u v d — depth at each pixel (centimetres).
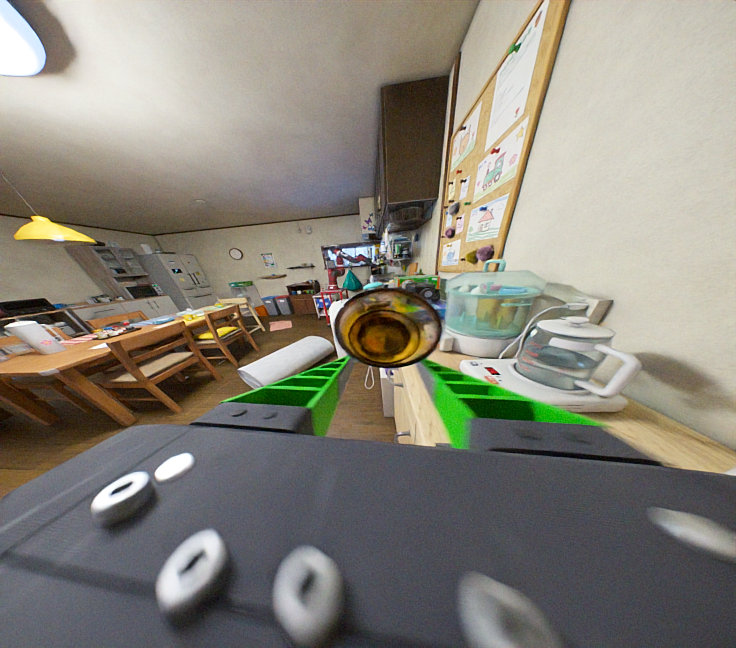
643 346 32.8
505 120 57.7
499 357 49.0
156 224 295.6
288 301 381.9
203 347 173.2
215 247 364.9
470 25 72.4
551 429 5.2
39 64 68.2
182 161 142.7
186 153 134.0
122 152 127.9
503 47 57.6
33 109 92.7
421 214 128.8
